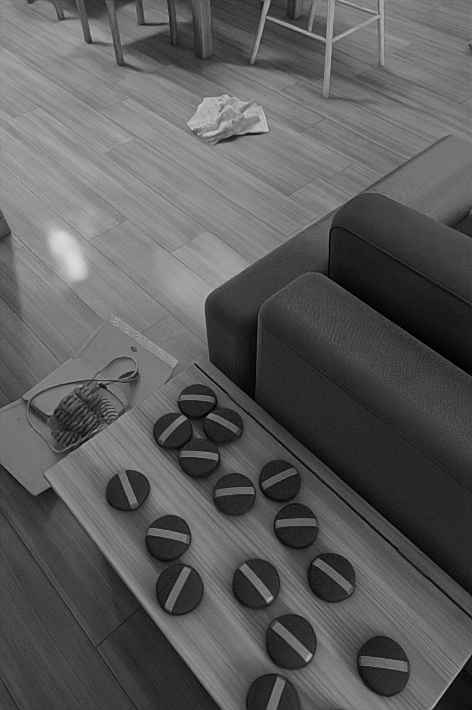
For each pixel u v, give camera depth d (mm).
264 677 808
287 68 2879
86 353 1733
